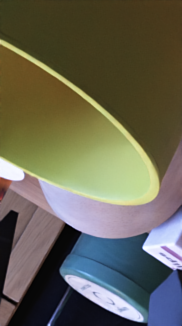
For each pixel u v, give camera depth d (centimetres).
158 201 45.8
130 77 20.3
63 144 26.8
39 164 26.7
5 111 27.0
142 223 47.4
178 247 61.0
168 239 62.0
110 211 45.1
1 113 27.0
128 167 25.2
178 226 61.8
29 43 19.4
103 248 73.1
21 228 171.1
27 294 186.2
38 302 171.2
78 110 27.1
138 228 47.8
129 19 20.3
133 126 20.4
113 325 173.0
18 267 168.7
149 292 73.1
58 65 19.5
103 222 46.6
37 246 170.2
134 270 72.5
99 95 19.8
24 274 168.6
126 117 20.2
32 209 172.2
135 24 20.4
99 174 25.8
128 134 20.3
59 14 19.7
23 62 27.3
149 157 21.0
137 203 24.2
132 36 20.3
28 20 19.6
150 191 22.8
